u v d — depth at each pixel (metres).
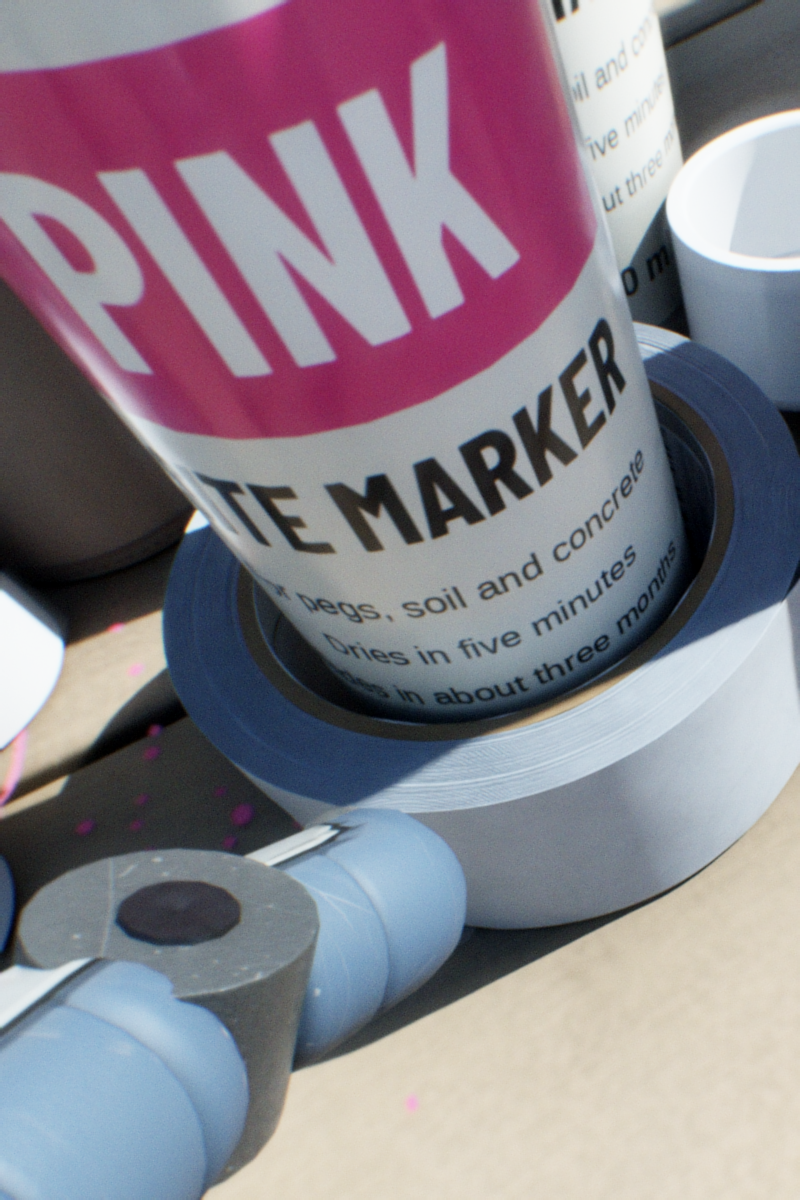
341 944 0.085
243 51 0.088
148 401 0.116
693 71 0.338
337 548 0.131
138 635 0.244
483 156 0.105
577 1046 0.177
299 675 0.184
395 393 0.114
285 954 0.077
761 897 0.186
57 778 0.232
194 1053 0.070
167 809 0.217
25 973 0.071
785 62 0.332
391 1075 0.180
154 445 0.126
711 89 0.331
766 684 0.168
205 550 0.187
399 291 0.107
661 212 0.233
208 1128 0.070
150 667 0.238
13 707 0.229
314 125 0.094
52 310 0.110
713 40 0.345
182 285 0.101
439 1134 0.173
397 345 0.110
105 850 0.214
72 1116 0.062
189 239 0.098
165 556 0.257
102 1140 0.062
